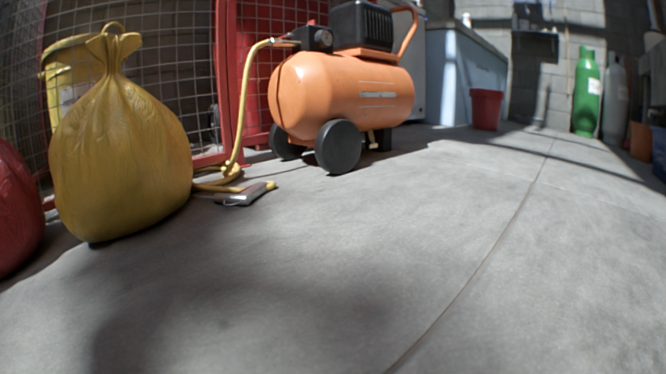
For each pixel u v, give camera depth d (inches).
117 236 13.72
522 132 66.04
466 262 12.24
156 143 14.76
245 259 13.14
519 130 70.38
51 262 10.50
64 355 5.22
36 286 8.02
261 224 16.87
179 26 42.92
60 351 5.28
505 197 19.97
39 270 9.38
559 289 9.17
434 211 18.06
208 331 8.45
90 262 11.44
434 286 10.82
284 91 24.20
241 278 11.65
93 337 6.70
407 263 12.59
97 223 12.05
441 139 46.88
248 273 12.04
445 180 24.42
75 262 11.13
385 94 28.42
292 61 23.61
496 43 100.07
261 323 9.10
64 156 9.72
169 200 16.49
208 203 20.35
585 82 66.58
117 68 13.55
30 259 10.07
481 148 39.72
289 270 12.34
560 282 9.58
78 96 22.78
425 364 7.18
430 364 7.15
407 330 8.65
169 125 17.93
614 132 62.21
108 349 6.45
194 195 20.68
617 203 17.11
